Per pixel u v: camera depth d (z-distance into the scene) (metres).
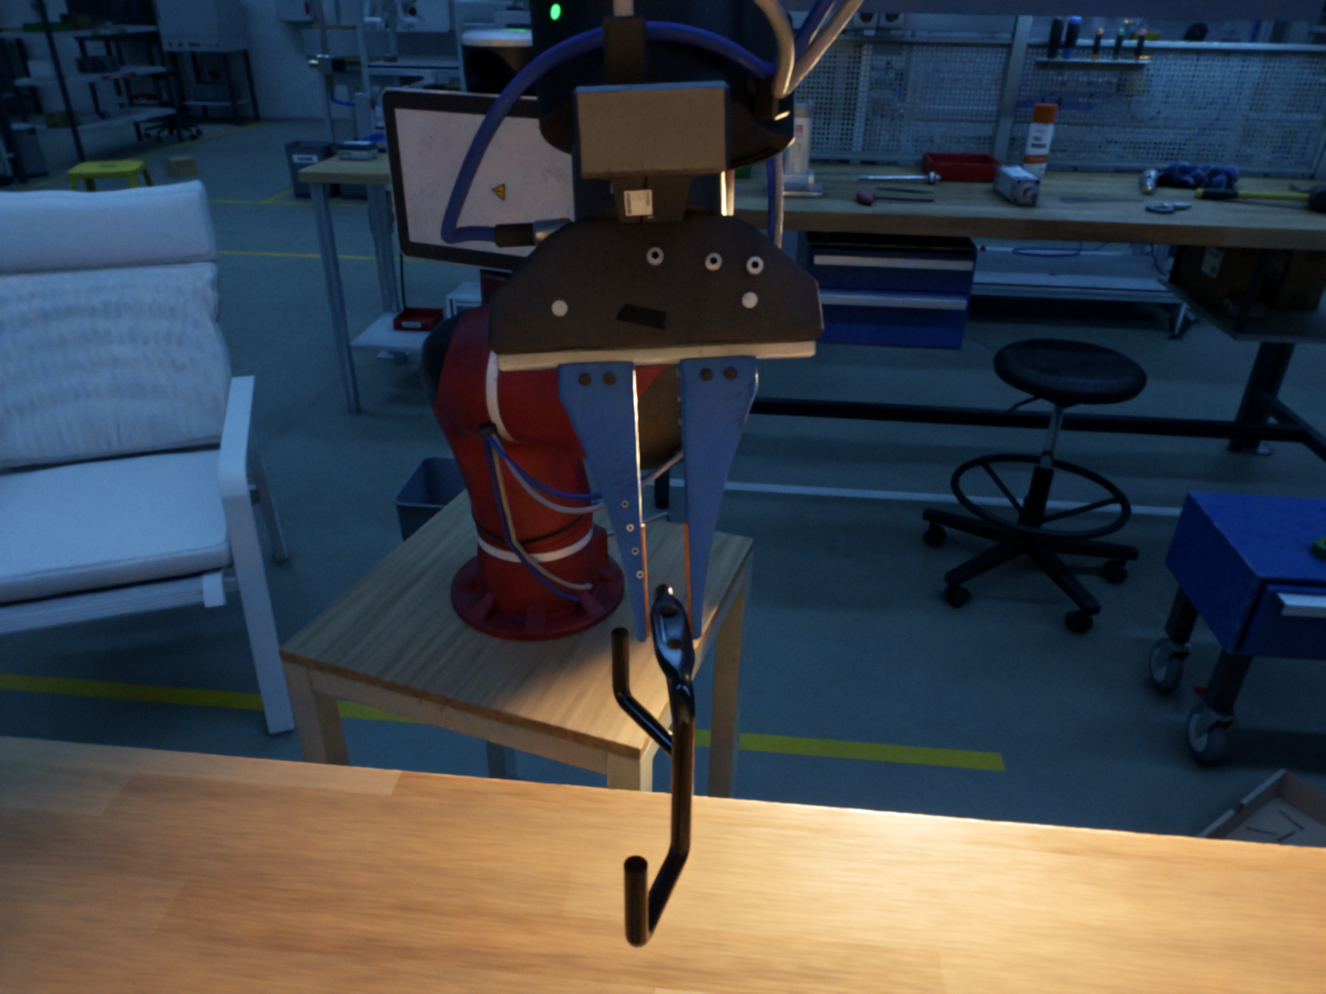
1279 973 0.554
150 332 2.130
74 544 1.776
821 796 1.829
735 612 1.273
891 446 3.226
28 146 7.213
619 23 0.256
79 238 2.051
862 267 2.453
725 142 0.252
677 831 0.339
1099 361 2.227
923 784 1.860
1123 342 4.214
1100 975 0.551
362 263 5.211
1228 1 2.402
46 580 1.718
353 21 9.021
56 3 10.181
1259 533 1.796
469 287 3.579
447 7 9.327
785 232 3.983
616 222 0.337
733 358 0.345
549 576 1.037
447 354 0.863
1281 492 2.968
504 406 0.846
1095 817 1.791
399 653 1.026
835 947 0.565
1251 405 3.135
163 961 0.551
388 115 0.900
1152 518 2.810
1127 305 4.712
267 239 5.663
